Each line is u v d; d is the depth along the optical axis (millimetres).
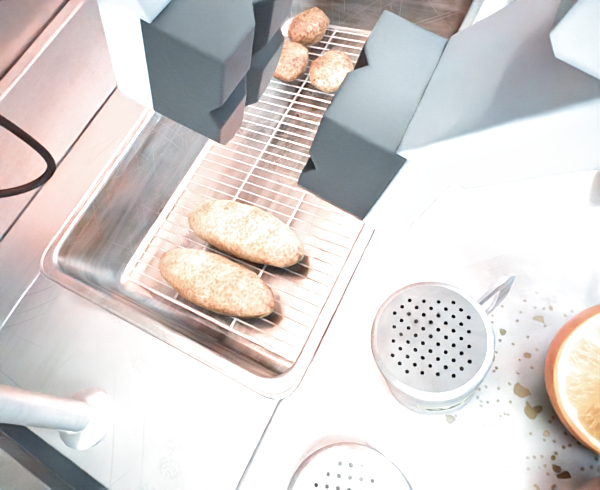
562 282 372
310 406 377
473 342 280
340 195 56
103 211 547
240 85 58
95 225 543
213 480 370
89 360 443
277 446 370
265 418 381
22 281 504
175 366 420
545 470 322
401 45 52
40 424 358
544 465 323
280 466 363
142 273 565
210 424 390
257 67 60
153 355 429
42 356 457
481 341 279
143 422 404
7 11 490
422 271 404
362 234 429
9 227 542
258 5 51
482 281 388
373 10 645
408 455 346
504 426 339
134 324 444
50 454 474
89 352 447
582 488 265
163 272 540
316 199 575
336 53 605
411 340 289
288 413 379
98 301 466
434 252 408
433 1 593
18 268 513
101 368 436
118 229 571
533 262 385
